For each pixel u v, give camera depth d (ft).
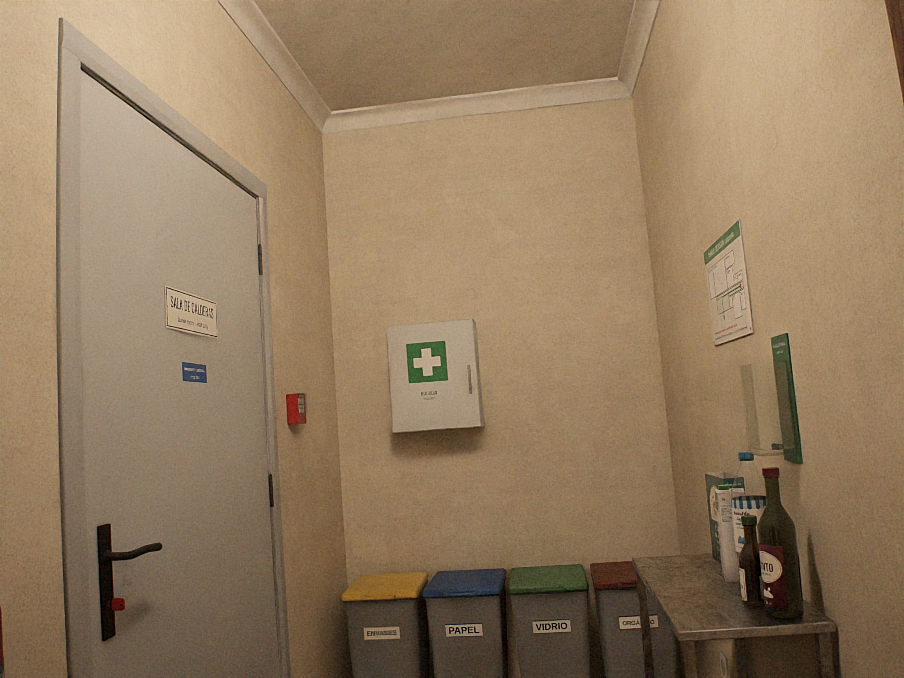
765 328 5.489
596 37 9.256
